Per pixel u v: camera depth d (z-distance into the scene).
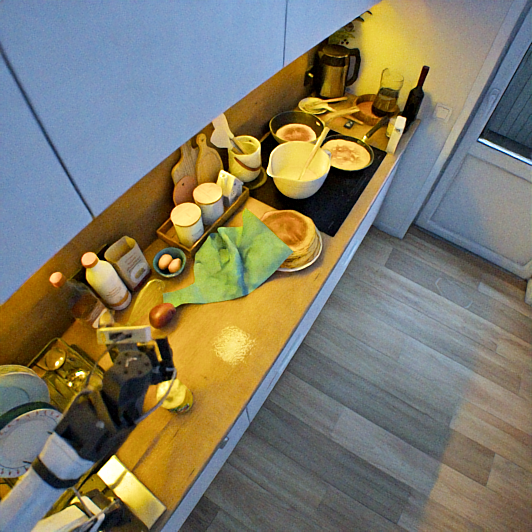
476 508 1.378
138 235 1.079
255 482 1.485
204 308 1.029
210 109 0.630
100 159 0.466
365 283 2.108
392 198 2.105
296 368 1.805
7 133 0.331
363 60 1.572
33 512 0.363
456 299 2.037
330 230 1.197
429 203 2.165
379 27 1.409
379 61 1.530
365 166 1.387
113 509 0.606
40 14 0.297
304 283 1.079
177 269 1.057
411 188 1.964
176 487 0.751
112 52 0.394
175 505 0.728
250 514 1.404
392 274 2.144
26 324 0.821
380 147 1.479
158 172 1.019
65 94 0.369
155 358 0.584
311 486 1.473
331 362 1.823
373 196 1.301
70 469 0.395
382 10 1.346
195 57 0.525
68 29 0.330
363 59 1.568
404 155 1.832
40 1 0.290
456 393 1.707
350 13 0.961
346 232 1.198
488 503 1.387
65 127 0.392
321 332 1.923
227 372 0.918
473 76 1.326
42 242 0.442
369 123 1.563
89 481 0.729
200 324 0.999
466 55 1.282
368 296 2.055
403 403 1.688
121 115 0.459
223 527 1.371
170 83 0.509
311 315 1.486
